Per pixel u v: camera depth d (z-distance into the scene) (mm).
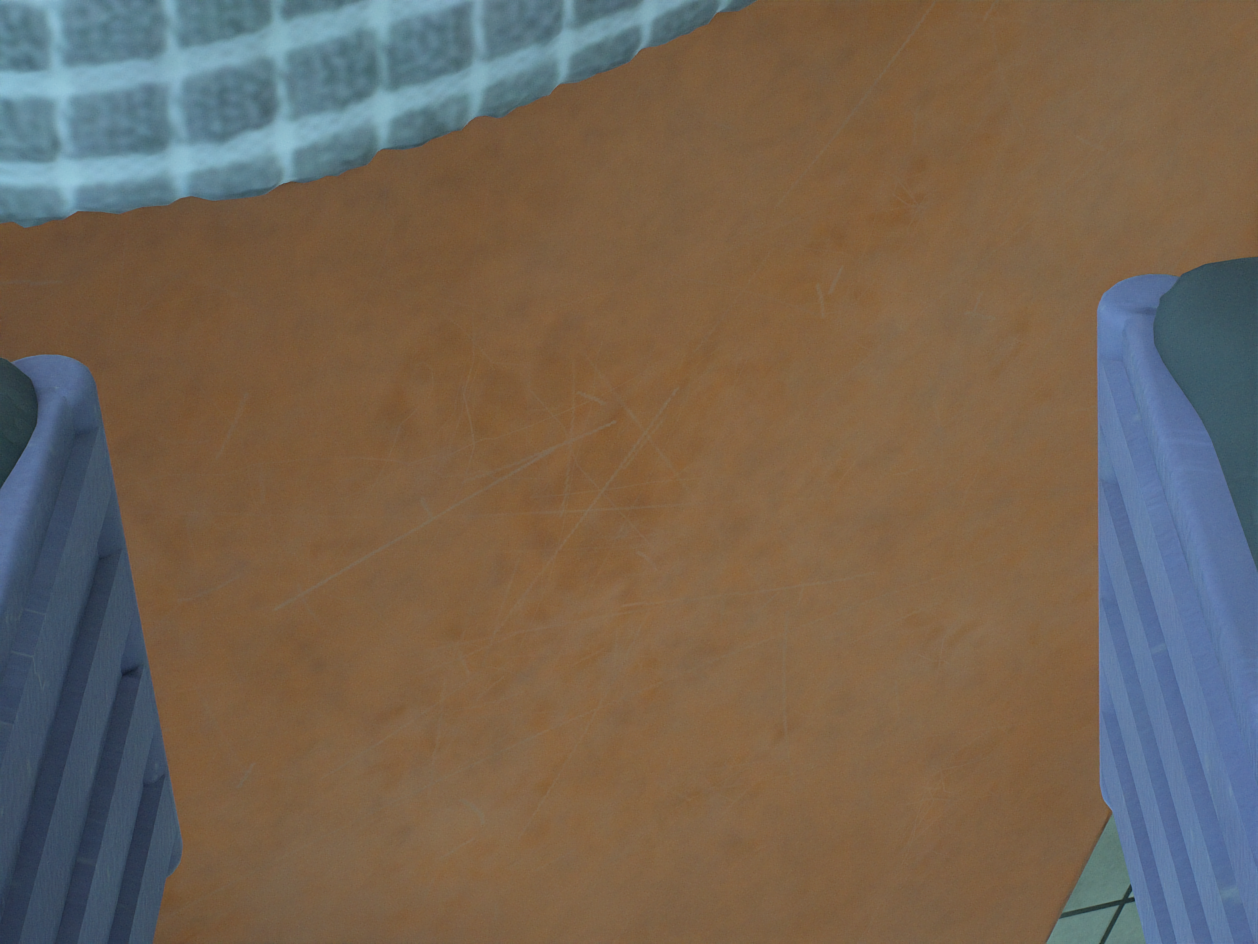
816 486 537
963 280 523
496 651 521
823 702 577
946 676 592
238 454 464
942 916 645
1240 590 110
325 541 485
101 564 131
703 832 583
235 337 450
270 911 533
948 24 484
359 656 505
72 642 126
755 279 497
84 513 126
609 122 461
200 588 477
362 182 444
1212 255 554
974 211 514
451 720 527
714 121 471
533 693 533
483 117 448
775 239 494
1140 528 120
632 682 545
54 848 118
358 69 335
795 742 581
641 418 504
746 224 489
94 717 125
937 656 587
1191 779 114
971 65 492
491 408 485
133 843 134
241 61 328
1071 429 564
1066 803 642
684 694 555
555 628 525
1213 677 109
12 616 117
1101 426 129
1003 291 531
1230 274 125
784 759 582
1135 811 131
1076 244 533
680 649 546
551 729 542
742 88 470
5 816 111
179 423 454
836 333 515
